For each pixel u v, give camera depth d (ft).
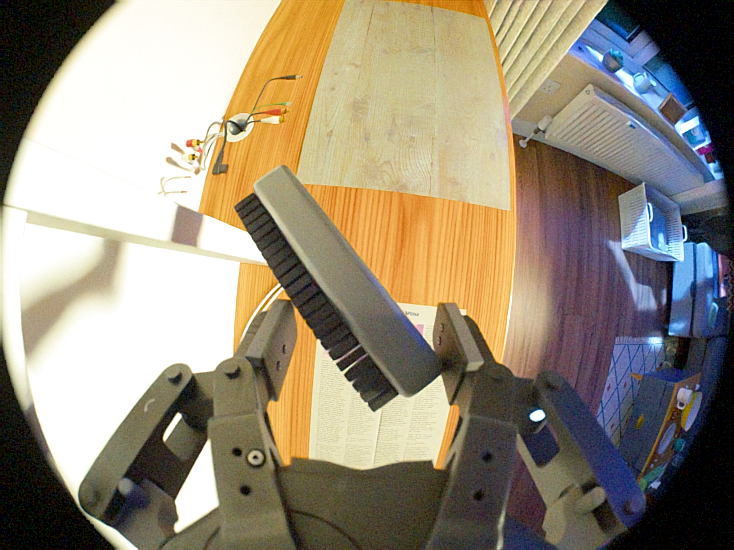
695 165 1.874
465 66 1.288
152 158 0.847
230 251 0.622
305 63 1.308
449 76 1.286
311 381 1.245
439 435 1.222
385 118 1.280
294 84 1.303
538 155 3.717
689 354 3.067
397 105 1.282
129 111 0.622
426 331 1.243
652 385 2.737
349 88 1.291
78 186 0.177
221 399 0.193
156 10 0.451
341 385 1.241
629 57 1.431
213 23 0.838
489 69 1.285
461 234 1.256
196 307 0.923
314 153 1.280
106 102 0.488
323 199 1.274
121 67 0.473
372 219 1.266
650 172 2.683
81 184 0.181
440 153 1.269
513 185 1.260
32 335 0.219
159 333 0.701
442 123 1.275
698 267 2.419
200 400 0.206
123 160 0.683
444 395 1.230
